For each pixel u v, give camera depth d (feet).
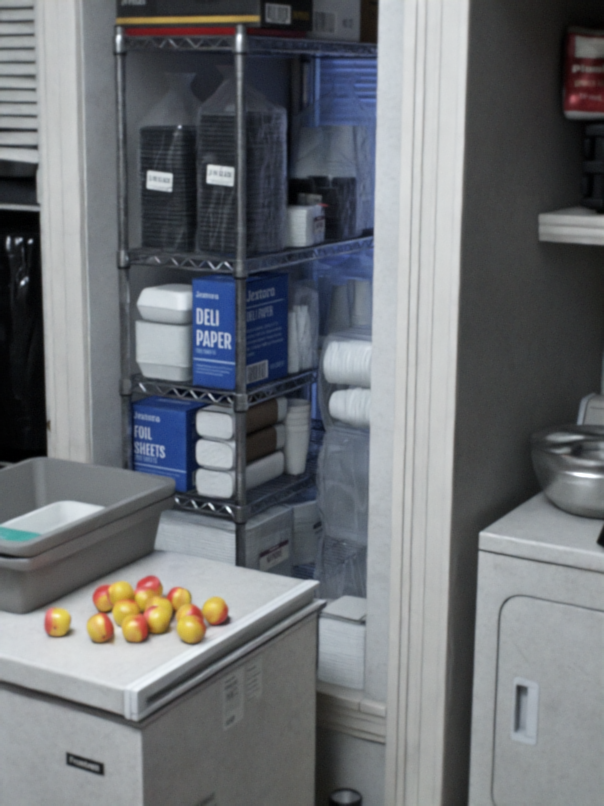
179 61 11.480
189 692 8.233
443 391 9.398
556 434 10.509
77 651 8.273
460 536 9.721
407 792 10.146
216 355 10.591
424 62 9.011
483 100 9.168
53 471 10.462
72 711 8.071
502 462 10.253
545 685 9.571
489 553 9.613
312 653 9.528
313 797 9.802
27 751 8.318
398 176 9.312
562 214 10.257
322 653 10.448
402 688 9.978
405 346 9.442
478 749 9.947
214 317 10.534
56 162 10.685
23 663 8.144
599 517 9.883
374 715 10.138
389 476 9.775
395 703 10.016
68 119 10.527
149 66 11.139
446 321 9.290
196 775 8.411
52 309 10.970
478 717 9.898
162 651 8.287
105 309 11.022
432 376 9.418
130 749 7.899
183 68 11.539
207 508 11.486
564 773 9.624
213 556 11.074
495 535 9.544
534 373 10.613
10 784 8.444
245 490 10.633
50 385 11.112
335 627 10.343
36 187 11.459
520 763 9.782
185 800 8.337
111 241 10.985
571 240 10.206
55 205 10.768
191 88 11.671
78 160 10.543
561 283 10.896
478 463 9.849
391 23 9.134
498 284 9.774
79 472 10.348
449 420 9.397
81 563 9.223
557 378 11.080
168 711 8.072
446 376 9.366
